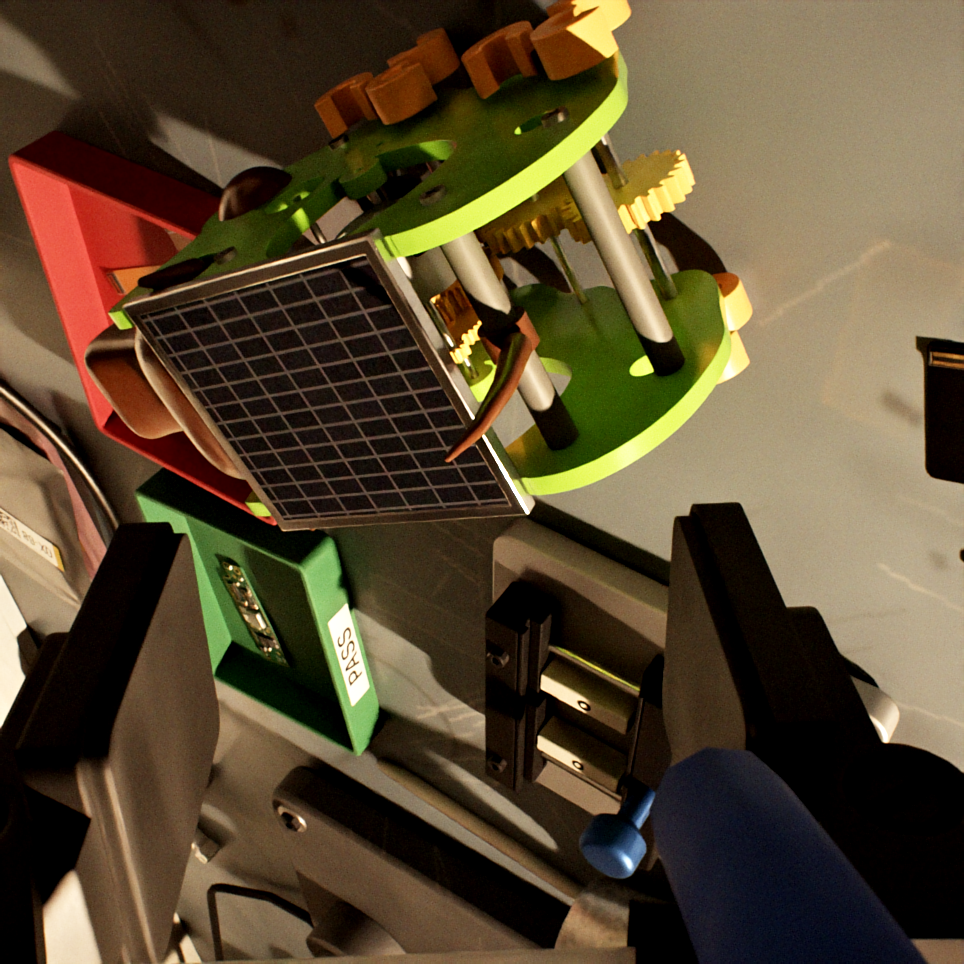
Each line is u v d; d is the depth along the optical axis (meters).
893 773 0.098
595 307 0.253
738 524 0.127
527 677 0.360
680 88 0.231
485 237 0.247
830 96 0.214
